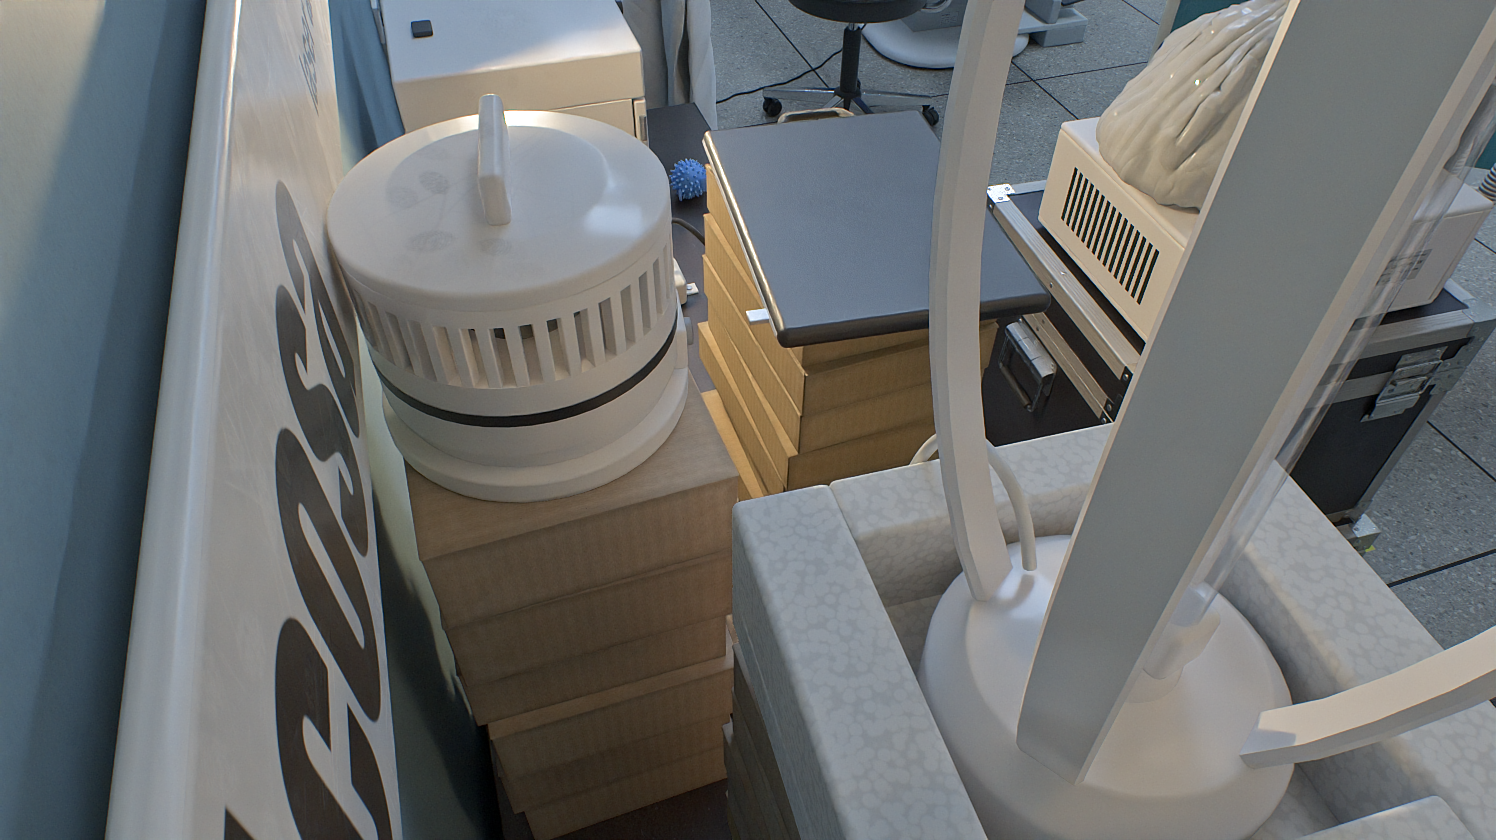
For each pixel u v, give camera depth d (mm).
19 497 181
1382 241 286
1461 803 296
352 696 273
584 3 1156
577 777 671
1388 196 121
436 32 1097
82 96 261
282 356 286
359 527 345
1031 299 670
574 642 547
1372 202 122
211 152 276
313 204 416
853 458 792
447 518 475
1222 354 143
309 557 261
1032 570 352
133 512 231
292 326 311
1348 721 277
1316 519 374
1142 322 1072
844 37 2777
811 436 754
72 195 239
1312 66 120
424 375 435
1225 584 380
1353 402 1167
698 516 508
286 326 301
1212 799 301
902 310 657
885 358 720
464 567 472
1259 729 311
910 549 380
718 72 3270
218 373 217
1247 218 132
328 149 514
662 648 598
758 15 3592
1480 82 252
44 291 211
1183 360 148
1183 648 292
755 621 372
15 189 209
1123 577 182
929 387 767
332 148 533
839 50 3378
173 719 156
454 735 706
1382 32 114
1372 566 1859
